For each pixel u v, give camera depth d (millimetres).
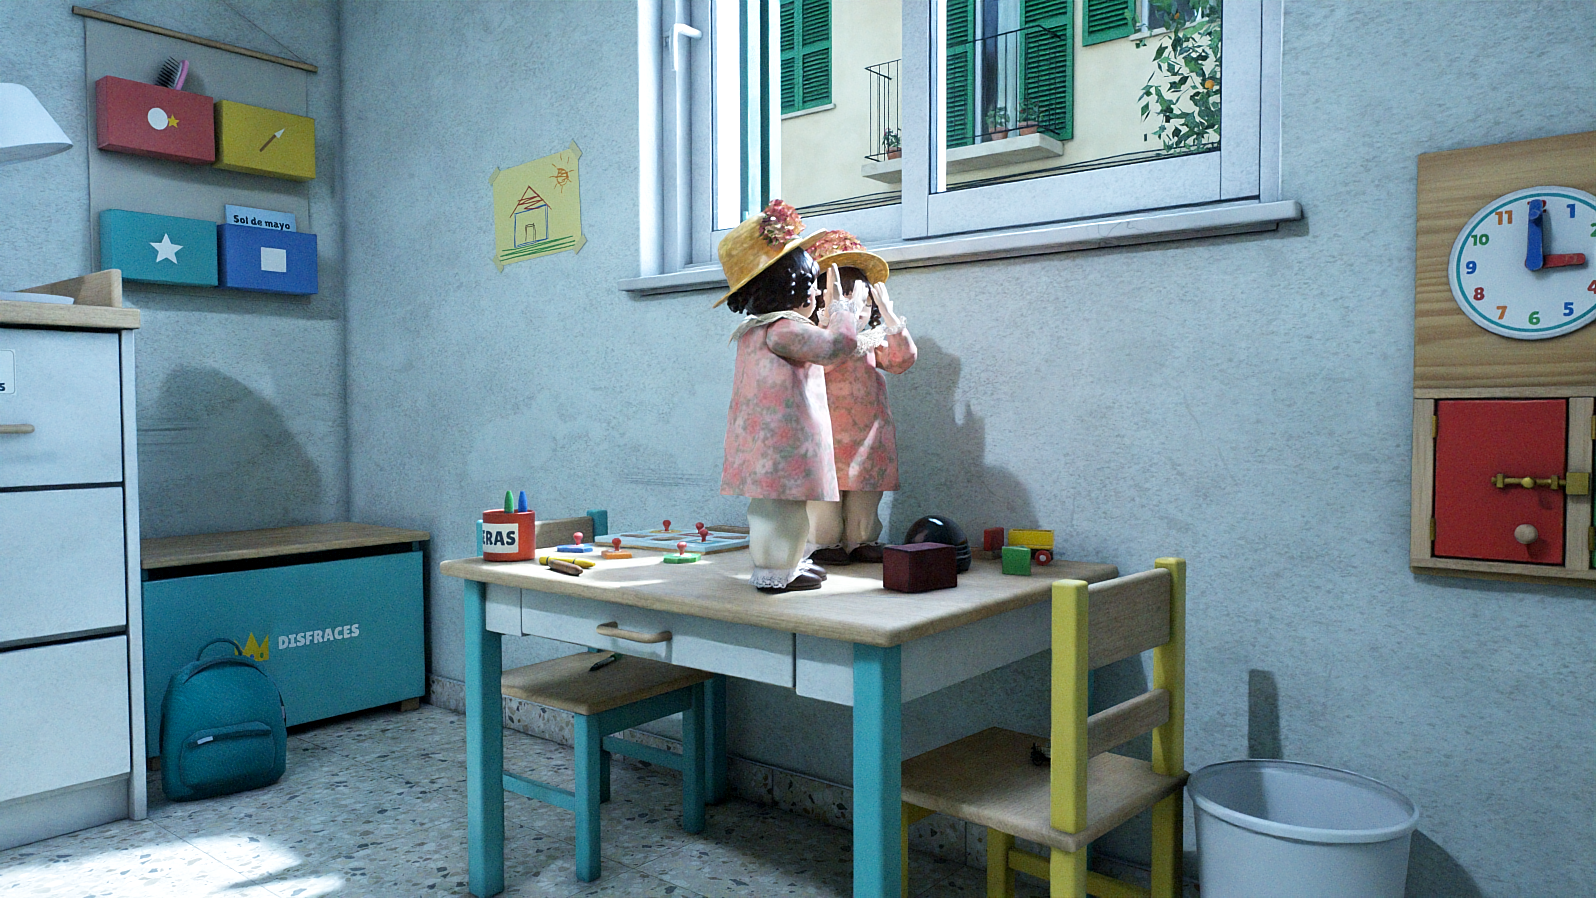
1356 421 1352
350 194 2857
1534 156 1214
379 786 2093
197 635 2235
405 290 2706
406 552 2599
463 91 2522
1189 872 1504
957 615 1196
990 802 1217
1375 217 1331
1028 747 1415
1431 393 1270
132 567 1901
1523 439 1214
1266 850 1163
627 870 1705
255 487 2726
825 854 1764
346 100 2854
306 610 2411
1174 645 1293
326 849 1791
